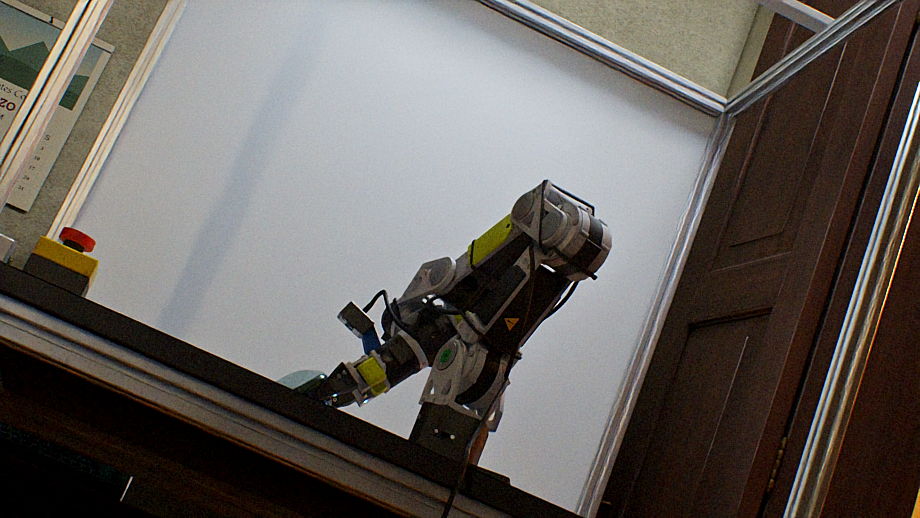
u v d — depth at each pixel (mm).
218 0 2529
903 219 1828
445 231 2539
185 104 2469
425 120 2578
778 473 2433
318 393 1782
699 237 2968
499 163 2596
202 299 2399
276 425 1571
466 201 2562
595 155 2650
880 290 1796
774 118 2938
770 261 2677
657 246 2640
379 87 2570
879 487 2476
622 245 2622
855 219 2594
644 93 2706
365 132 2543
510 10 2649
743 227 2833
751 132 2991
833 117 2746
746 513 2396
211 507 2280
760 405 2477
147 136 2439
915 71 2695
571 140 2644
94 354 1548
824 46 2390
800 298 2528
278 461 1595
